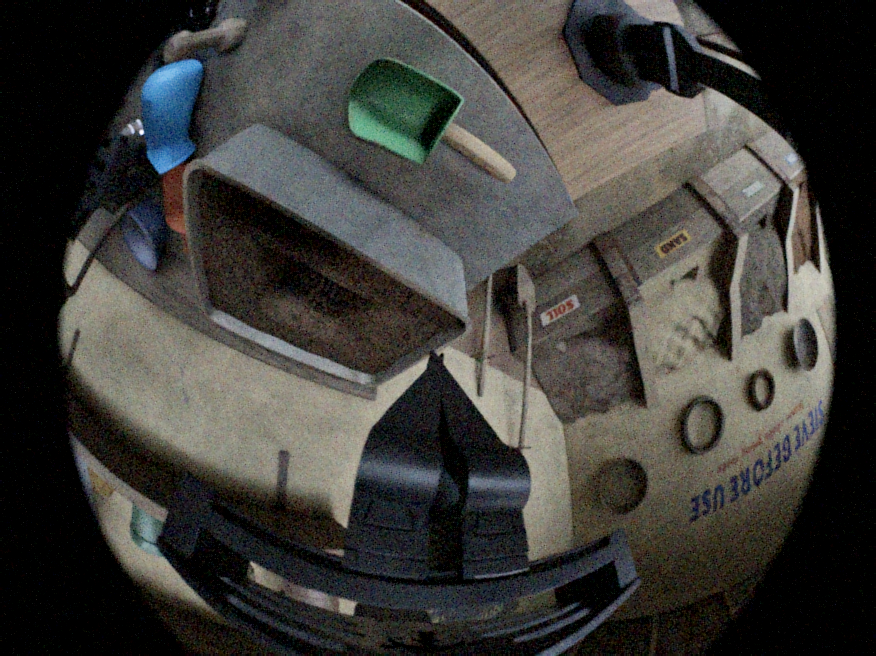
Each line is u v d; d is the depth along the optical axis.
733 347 0.698
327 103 0.176
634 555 0.839
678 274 0.817
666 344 1.137
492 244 0.389
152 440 0.145
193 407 0.272
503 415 1.179
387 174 0.277
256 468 0.350
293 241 0.227
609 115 0.221
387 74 0.153
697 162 0.540
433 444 0.056
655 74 0.080
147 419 0.149
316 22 0.075
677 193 0.761
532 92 0.225
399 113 0.205
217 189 0.137
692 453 0.846
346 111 0.192
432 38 0.126
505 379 1.337
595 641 0.478
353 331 0.403
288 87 0.138
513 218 0.343
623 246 1.067
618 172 0.309
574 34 0.116
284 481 0.385
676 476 0.888
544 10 0.097
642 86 0.116
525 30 0.137
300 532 0.268
